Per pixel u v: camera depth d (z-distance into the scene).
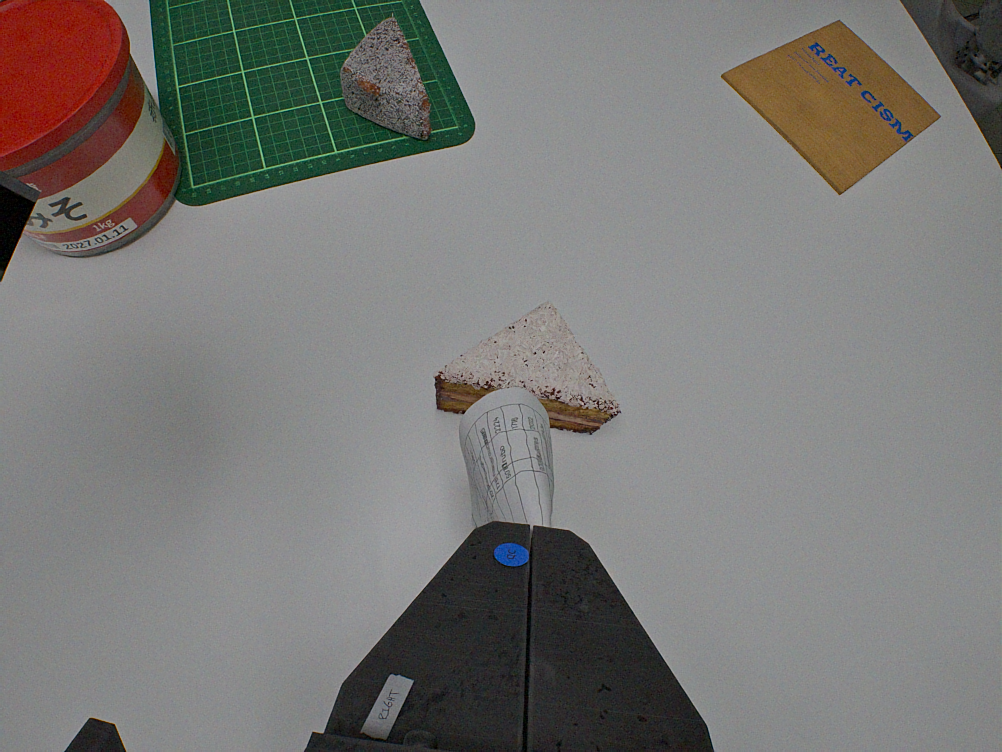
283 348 0.321
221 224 0.342
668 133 0.419
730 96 0.445
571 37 0.441
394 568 0.291
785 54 0.472
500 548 0.137
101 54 0.248
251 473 0.296
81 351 0.303
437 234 0.360
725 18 0.483
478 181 0.379
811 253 0.401
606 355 0.349
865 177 0.439
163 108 0.363
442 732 0.089
